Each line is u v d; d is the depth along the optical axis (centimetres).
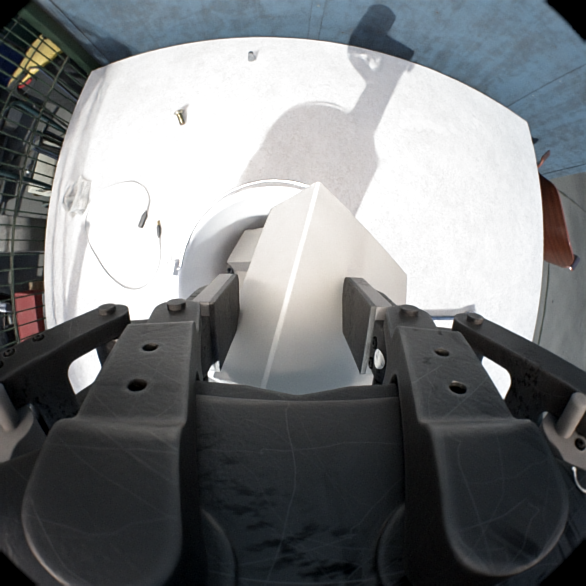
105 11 29.7
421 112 62.3
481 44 40.7
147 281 66.6
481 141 63.4
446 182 65.2
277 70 60.0
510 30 24.5
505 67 45.4
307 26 58.7
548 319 150.7
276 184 64.6
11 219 49.2
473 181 65.2
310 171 64.4
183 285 40.8
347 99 61.8
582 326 155.2
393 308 6.6
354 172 64.6
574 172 83.6
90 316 5.2
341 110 62.2
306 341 9.1
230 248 62.4
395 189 65.3
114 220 64.2
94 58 53.8
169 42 61.2
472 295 69.3
